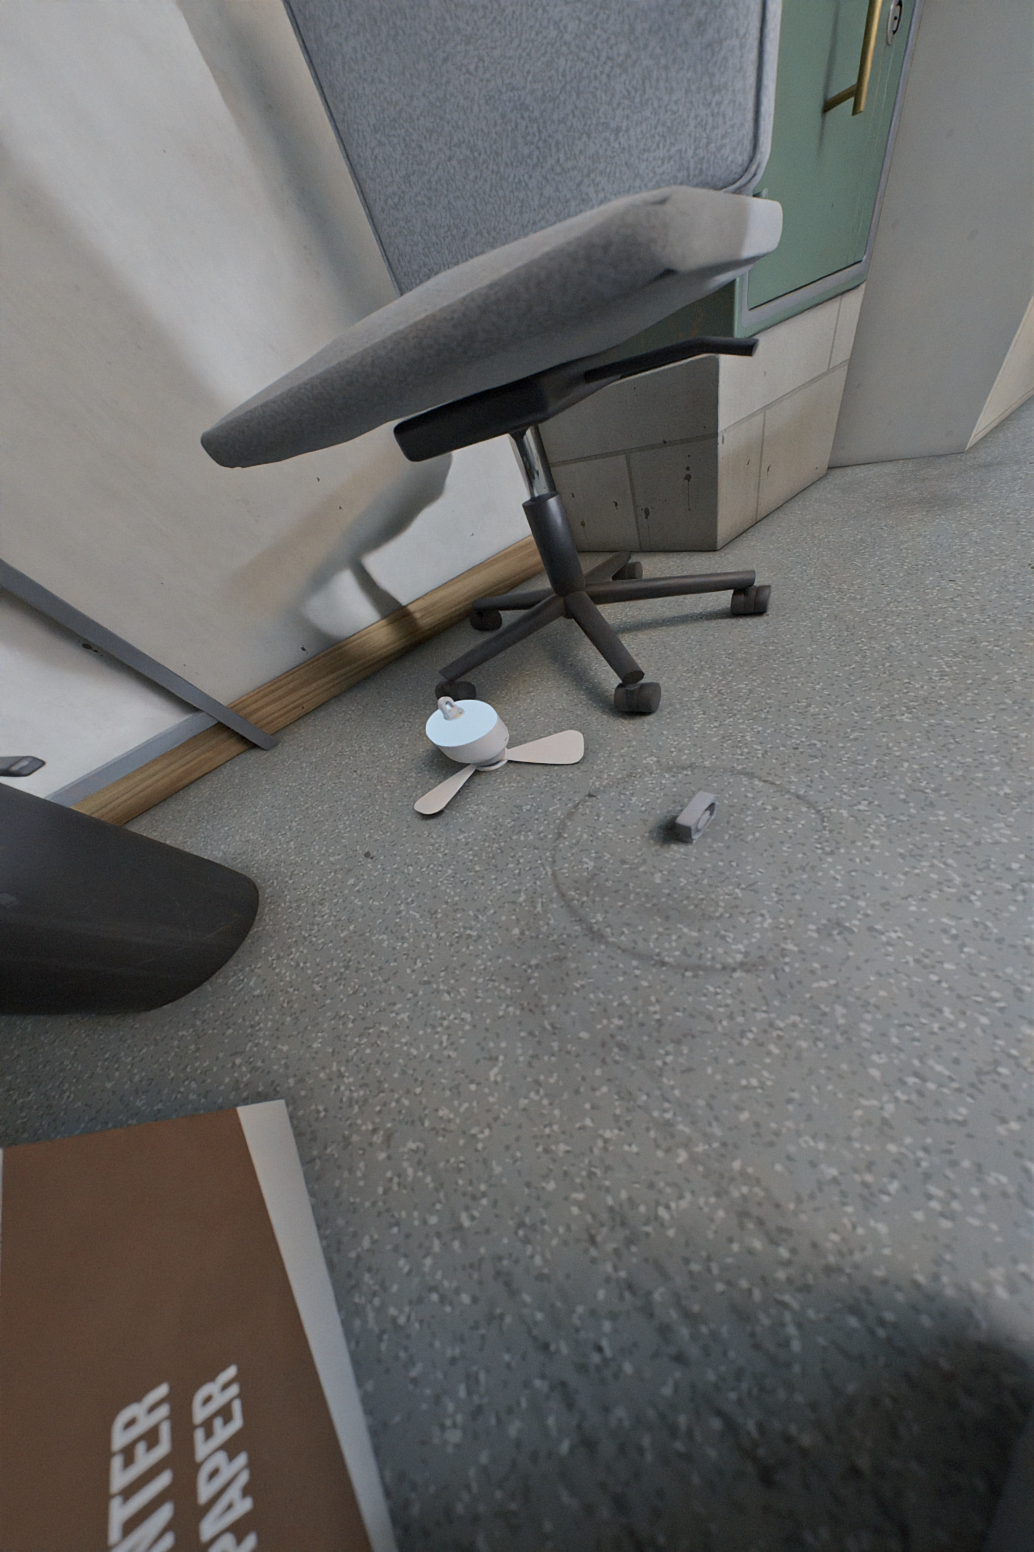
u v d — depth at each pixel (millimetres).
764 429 753
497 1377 224
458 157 431
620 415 750
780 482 874
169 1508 165
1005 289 683
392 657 917
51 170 426
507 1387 221
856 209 619
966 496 733
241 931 479
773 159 498
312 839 578
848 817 387
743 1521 181
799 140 507
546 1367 222
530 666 742
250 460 414
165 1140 265
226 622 708
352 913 469
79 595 586
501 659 791
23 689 597
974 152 609
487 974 378
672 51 349
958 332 743
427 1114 316
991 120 585
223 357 560
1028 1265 204
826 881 353
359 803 604
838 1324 207
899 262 720
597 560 1006
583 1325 228
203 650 708
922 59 578
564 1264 245
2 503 507
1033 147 583
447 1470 209
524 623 652
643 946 357
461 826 516
